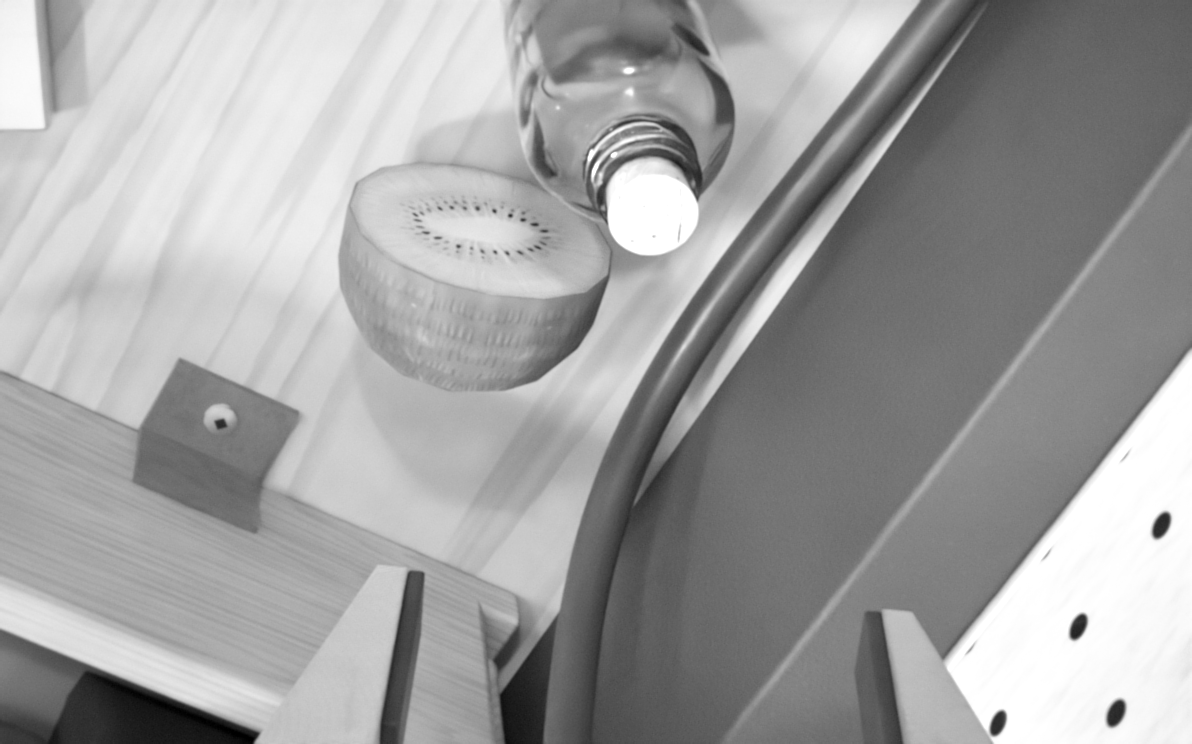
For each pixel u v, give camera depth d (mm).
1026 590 440
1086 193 419
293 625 495
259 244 502
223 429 521
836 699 455
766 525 480
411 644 254
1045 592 434
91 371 514
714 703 467
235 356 516
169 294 507
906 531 435
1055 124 440
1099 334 417
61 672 481
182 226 498
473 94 489
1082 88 437
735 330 526
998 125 461
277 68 482
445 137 494
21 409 503
